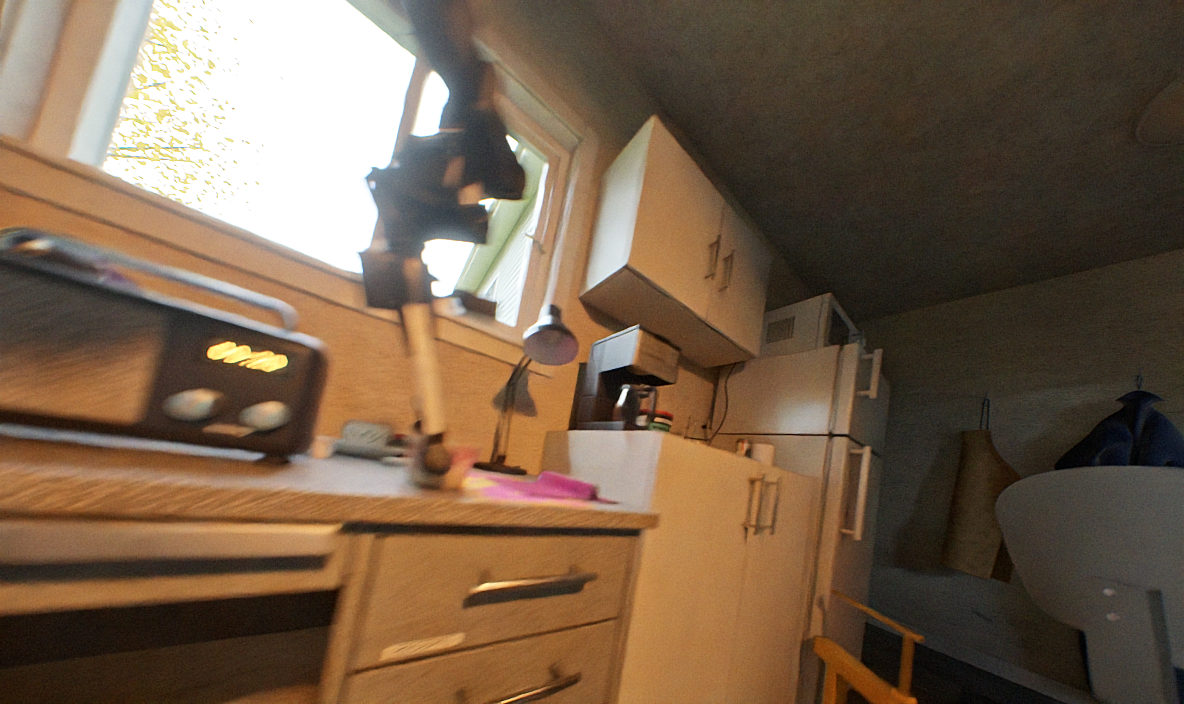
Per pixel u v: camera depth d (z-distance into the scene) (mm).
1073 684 1582
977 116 1202
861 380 1181
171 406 293
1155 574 645
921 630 2027
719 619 789
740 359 1421
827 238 1867
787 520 1004
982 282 1992
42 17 522
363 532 308
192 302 613
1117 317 1672
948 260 1872
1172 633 624
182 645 627
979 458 1931
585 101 1120
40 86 539
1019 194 1447
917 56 1075
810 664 1080
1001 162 1336
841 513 1116
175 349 293
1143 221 1469
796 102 1256
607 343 968
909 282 2099
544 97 1013
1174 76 1019
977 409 2014
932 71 1104
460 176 265
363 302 292
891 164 1417
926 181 1462
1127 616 670
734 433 1486
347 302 743
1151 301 1603
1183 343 1517
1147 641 643
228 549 233
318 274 710
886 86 1163
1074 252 1682
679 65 1206
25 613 509
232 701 672
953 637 1921
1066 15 939
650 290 1013
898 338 2408
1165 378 1536
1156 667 632
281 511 256
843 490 1117
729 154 1495
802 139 1380
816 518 1147
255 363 323
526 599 418
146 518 221
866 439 1260
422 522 318
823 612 1078
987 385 1998
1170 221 1449
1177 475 616
